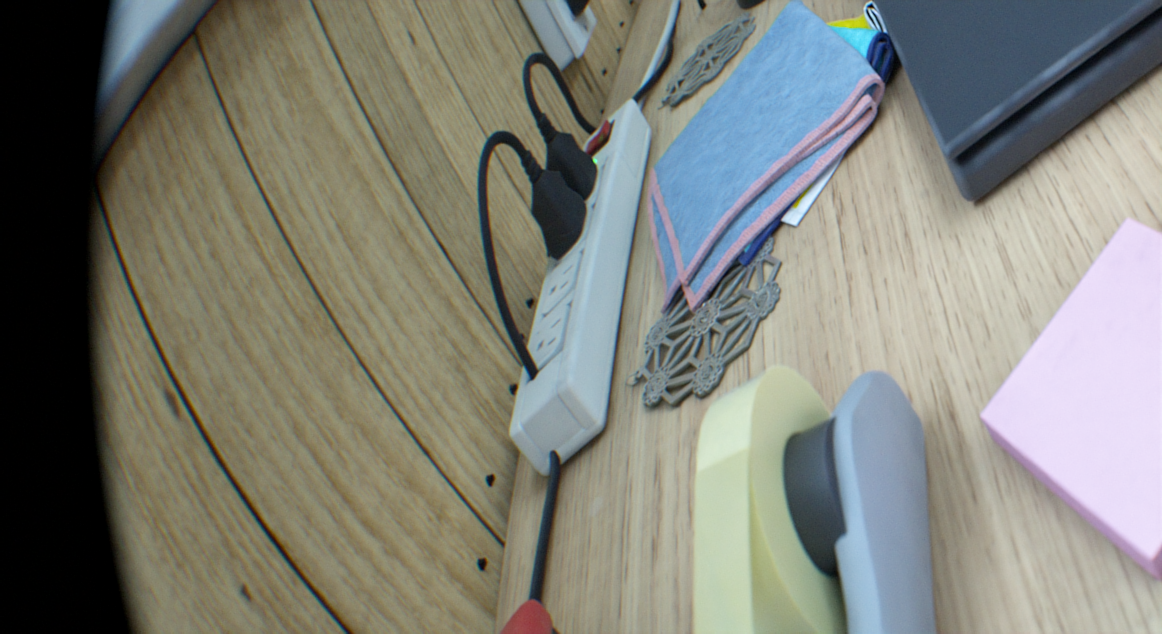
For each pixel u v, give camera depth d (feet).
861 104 1.337
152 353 0.379
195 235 0.526
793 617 0.630
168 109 0.460
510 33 1.844
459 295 1.303
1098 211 0.993
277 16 0.809
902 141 1.293
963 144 1.045
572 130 2.083
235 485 0.538
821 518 0.664
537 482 1.226
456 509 1.080
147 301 0.380
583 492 1.139
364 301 0.979
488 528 1.167
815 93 1.388
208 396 0.508
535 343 1.266
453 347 1.231
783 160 1.309
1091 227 0.981
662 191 1.485
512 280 1.532
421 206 1.240
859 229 1.200
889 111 1.373
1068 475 0.744
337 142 0.980
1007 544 0.770
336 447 0.803
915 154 1.253
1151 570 0.674
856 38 1.470
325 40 0.975
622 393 1.251
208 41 0.582
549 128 1.477
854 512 0.672
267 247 0.722
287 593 0.583
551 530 1.121
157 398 0.377
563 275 1.371
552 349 1.211
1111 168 1.029
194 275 0.513
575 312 1.253
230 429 0.547
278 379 0.693
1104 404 0.774
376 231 1.063
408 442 1.003
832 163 1.345
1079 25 1.077
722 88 1.626
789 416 0.726
